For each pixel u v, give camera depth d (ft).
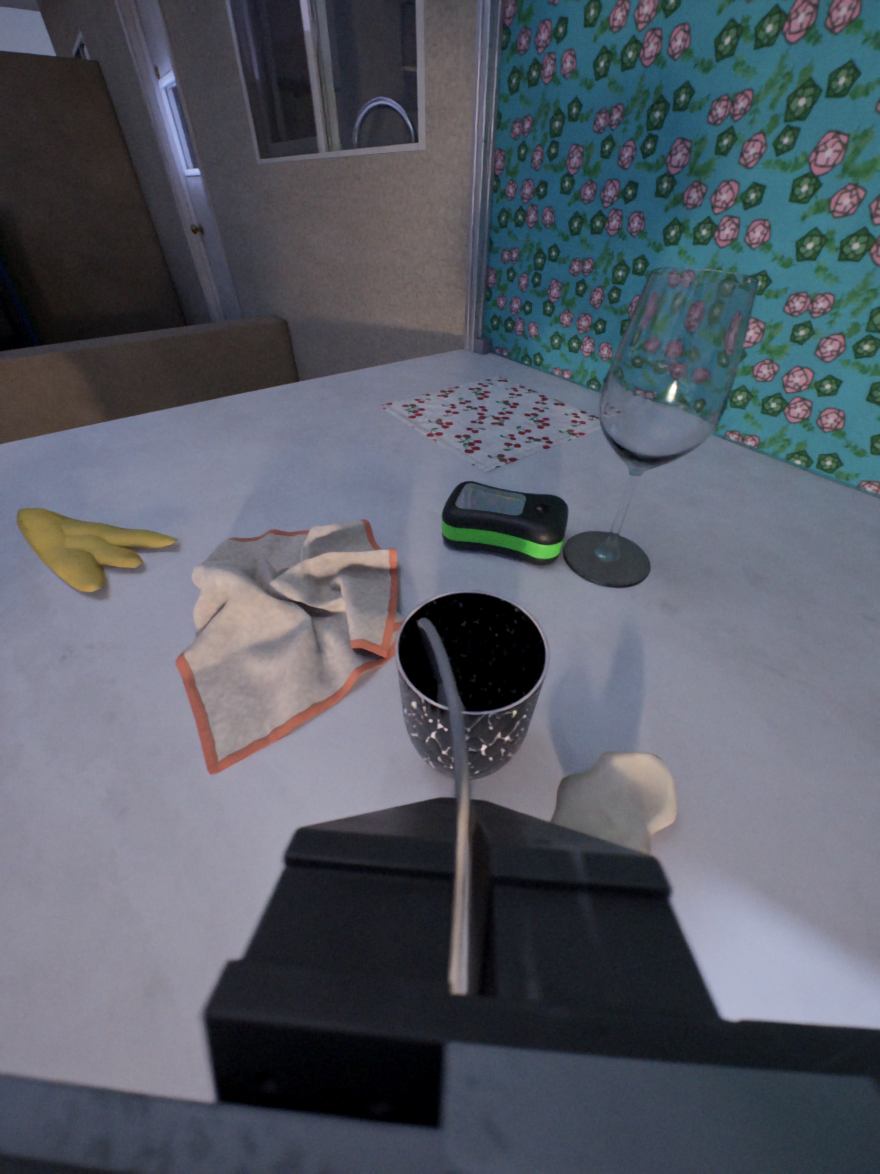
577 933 0.175
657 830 0.719
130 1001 0.584
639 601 1.184
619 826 0.743
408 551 1.329
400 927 0.174
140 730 0.881
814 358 1.605
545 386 2.463
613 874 0.195
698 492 1.620
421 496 1.566
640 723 0.912
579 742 0.879
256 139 5.155
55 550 1.279
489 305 2.795
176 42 5.864
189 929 0.645
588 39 1.768
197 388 6.404
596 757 0.856
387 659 1.019
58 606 1.134
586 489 1.622
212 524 1.418
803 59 1.328
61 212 10.649
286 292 6.219
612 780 0.807
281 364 6.935
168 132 8.187
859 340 1.488
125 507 1.485
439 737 0.634
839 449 1.652
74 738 0.865
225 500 1.526
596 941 0.172
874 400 1.518
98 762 0.830
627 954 0.168
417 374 2.583
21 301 9.875
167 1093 0.523
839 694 0.971
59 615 1.110
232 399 2.243
